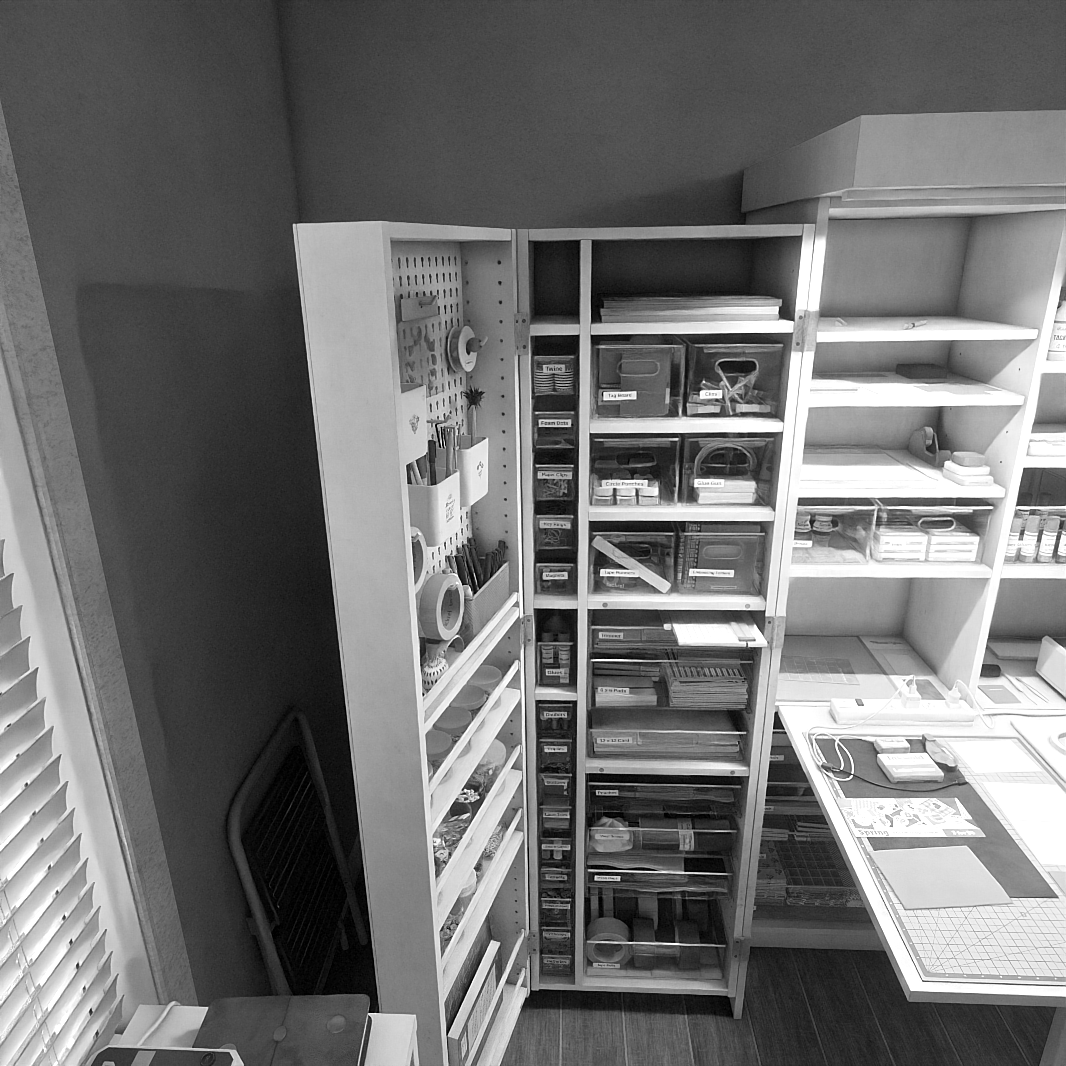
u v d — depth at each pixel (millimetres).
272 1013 1045
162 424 1217
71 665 1006
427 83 1726
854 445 1907
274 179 1678
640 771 1645
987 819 1413
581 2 1659
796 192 1333
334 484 1022
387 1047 1040
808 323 1309
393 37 1699
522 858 1714
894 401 1546
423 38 1697
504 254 1287
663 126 1731
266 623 1640
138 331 1149
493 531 1466
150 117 1180
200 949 1348
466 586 1315
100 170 1055
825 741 1643
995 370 1640
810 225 1263
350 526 1035
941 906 1228
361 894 2253
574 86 1713
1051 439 1672
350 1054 989
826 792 1497
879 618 2082
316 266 927
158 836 1177
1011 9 1622
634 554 1625
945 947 1159
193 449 1318
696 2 1648
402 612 1054
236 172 1486
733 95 1703
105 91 1065
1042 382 1851
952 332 1496
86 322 1025
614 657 1731
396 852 1211
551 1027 1858
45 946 1005
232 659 1474
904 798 1470
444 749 1273
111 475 1082
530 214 1808
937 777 1508
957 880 1275
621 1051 1799
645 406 1419
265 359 1631
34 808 1000
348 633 1097
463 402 1384
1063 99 1673
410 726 1116
